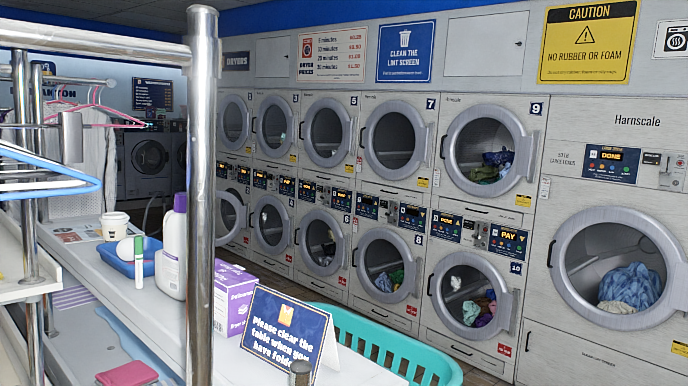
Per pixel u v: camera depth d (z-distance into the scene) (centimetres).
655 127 252.7
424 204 364.1
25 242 115.1
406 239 379.4
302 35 449.1
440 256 357.3
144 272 124.1
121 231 146.0
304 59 449.7
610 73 265.6
